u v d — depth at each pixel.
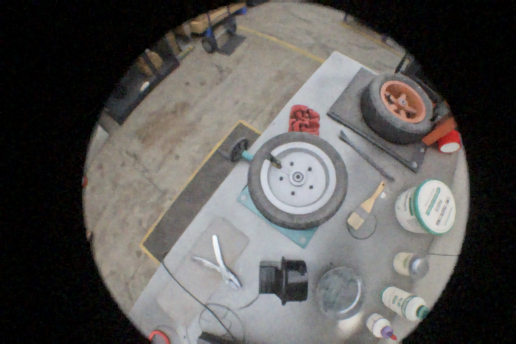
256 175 0.390
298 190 0.410
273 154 0.411
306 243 0.497
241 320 0.456
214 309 0.463
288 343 0.441
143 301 0.463
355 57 1.828
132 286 1.280
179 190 1.468
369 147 0.574
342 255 0.496
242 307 0.465
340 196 0.378
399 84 0.533
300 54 1.826
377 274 0.482
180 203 1.432
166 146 1.567
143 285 1.286
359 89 0.614
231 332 0.448
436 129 0.489
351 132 0.586
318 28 1.957
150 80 1.699
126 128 1.626
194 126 1.612
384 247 0.500
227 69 1.776
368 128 0.575
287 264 0.410
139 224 1.402
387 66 1.809
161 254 1.336
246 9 2.096
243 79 1.738
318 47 1.859
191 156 1.541
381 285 0.475
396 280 0.477
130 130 1.618
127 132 1.614
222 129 1.600
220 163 1.511
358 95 0.607
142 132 1.608
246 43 1.877
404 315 0.348
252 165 0.397
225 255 0.494
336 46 1.869
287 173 0.420
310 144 0.417
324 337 0.444
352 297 0.456
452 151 0.542
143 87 1.615
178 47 1.785
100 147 1.563
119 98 1.630
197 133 1.594
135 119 1.648
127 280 1.290
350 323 0.451
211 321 0.455
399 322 0.422
